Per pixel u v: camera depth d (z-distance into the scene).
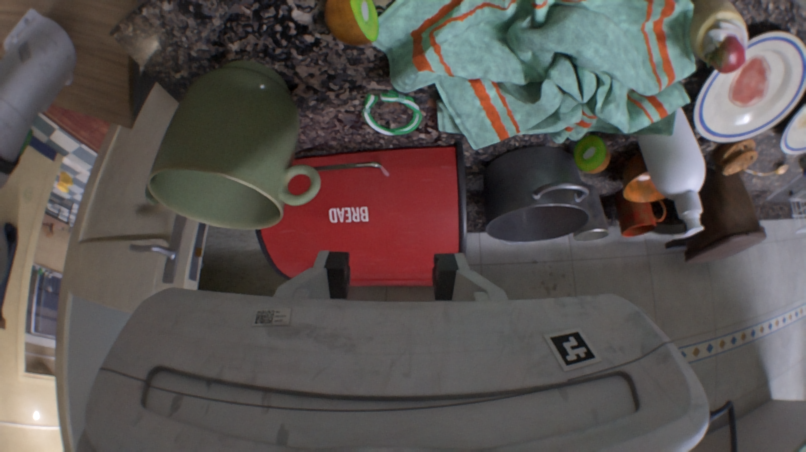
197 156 0.206
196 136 0.210
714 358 0.437
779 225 0.466
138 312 0.081
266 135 0.252
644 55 0.215
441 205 0.423
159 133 0.745
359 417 0.066
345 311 0.095
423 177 0.423
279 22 0.235
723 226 0.352
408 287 0.634
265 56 0.273
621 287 0.550
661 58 0.208
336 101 0.350
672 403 0.054
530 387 0.071
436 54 0.231
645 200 0.444
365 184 0.434
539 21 0.205
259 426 0.059
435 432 0.063
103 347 0.537
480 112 0.319
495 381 0.073
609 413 0.063
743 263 0.481
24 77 0.137
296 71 0.299
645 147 0.296
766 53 0.141
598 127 0.350
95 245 0.643
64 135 1.345
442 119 0.358
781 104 0.181
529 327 0.091
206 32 0.228
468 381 0.074
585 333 0.087
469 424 0.065
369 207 0.437
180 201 0.290
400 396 0.070
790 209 0.458
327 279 0.134
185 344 0.074
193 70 0.273
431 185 0.422
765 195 0.449
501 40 0.248
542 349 0.083
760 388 0.354
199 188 0.316
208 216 0.320
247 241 0.756
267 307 0.094
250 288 0.709
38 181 1.316
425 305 0.101
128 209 0.663
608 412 0.063
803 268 0.392
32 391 0.944
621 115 0.256
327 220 0.449
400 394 0.070
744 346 0.415
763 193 0.443
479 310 0.098
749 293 0.452
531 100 0.270
